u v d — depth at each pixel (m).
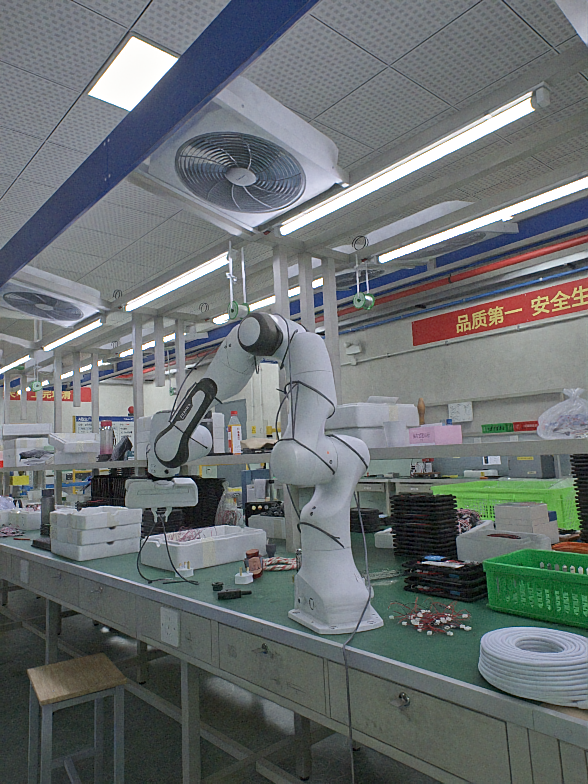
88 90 3.177
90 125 3.518
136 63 2.982
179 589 1.549
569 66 1.232
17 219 4.799
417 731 0.908
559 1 1.094
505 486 3.400
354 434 1.808
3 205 4.536
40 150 3.769
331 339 2.288
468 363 6.688
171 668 3.052
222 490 2.796
